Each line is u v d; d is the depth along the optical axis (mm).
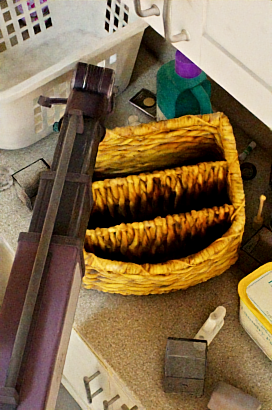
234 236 1611
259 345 1612
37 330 1145
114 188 1609
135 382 1586
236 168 1609
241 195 1607
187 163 1719
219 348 1620
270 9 1085
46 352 1126
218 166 1622
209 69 1280
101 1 2028
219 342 1627
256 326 1570
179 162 1716
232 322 1650
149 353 1619
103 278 1644
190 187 1656
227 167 1629
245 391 1568
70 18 2095
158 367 1602
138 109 1972
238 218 1610
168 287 1664
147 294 1681
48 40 2103
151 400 1565
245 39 1169
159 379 1588
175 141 1659
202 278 1691
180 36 1267
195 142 1678
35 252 1216
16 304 1168
